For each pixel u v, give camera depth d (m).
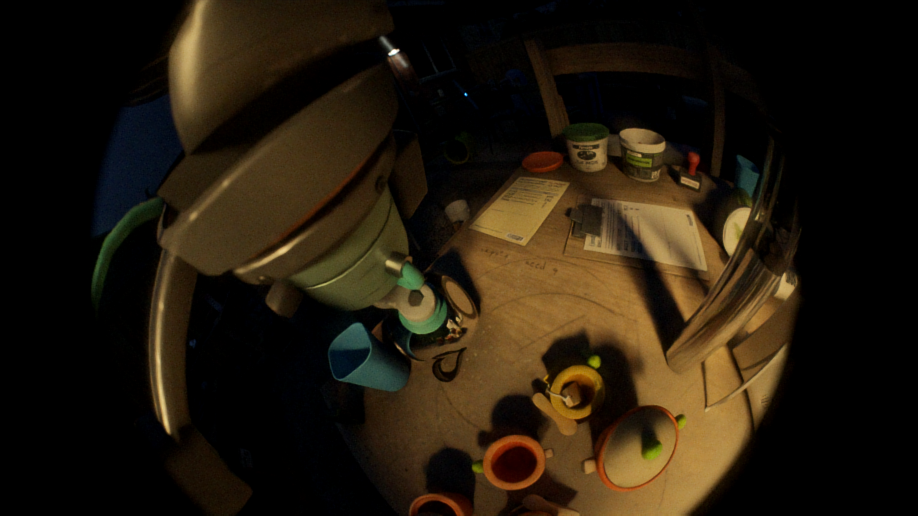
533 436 0.157
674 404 0.094
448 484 0.143
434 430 0.200
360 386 0.280
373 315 1.509
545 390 0.181
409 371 0.273
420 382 0.254
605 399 0.148
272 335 1.423
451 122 4.024
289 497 0.408
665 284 0.186
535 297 0.277
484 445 0.168
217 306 1.089
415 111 3.780
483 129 4.063
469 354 0.259
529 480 0.102
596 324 0.211
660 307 0.174
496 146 2.970
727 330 0.051
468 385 0.229
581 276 0.265
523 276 0.310
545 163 0.501
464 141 2.646
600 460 0.077
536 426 0.163
